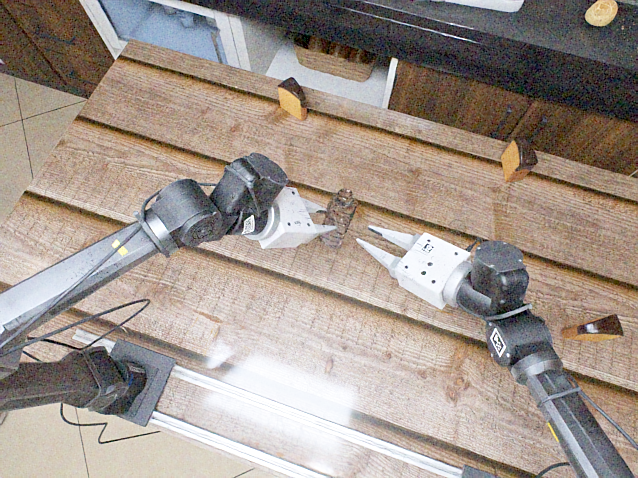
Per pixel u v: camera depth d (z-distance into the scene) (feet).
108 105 3.399
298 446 2.478
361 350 2.694
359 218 3.048
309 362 2.661
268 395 2.583
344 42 3.445
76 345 2.679
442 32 3.058
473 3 3.005
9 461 4.537
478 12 3.015
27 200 3.064
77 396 1.908
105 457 4.566
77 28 4.652
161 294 2.813
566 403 1.406
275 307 2.791
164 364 2.560
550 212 3.090
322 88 4.677
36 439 4.622
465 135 3.339
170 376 2.616
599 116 3.384
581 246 2.990
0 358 1.235
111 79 3.501
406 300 2.822
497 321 1.661
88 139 3.272
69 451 4.582
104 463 4.544
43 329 2.714
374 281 2.869
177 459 4.569
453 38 3.072
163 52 3.622
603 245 2.996
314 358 2.670
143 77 3.514
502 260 1.666
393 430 2.518
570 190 3.163
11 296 1.273
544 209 3.098
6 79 6.517
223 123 3.348
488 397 2.597
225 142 3.280
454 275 1.869
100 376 2.058
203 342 2.698
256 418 2.532
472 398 2.593
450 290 1.871
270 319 2.760
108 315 2.755
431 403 2.579
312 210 2.304
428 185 3.161
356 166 3.215
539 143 3.879
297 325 2.748
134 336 2.706
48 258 2.898
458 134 3.341
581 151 3.794
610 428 2.540
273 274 2.878
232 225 1.686
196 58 3.601
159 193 1.475
